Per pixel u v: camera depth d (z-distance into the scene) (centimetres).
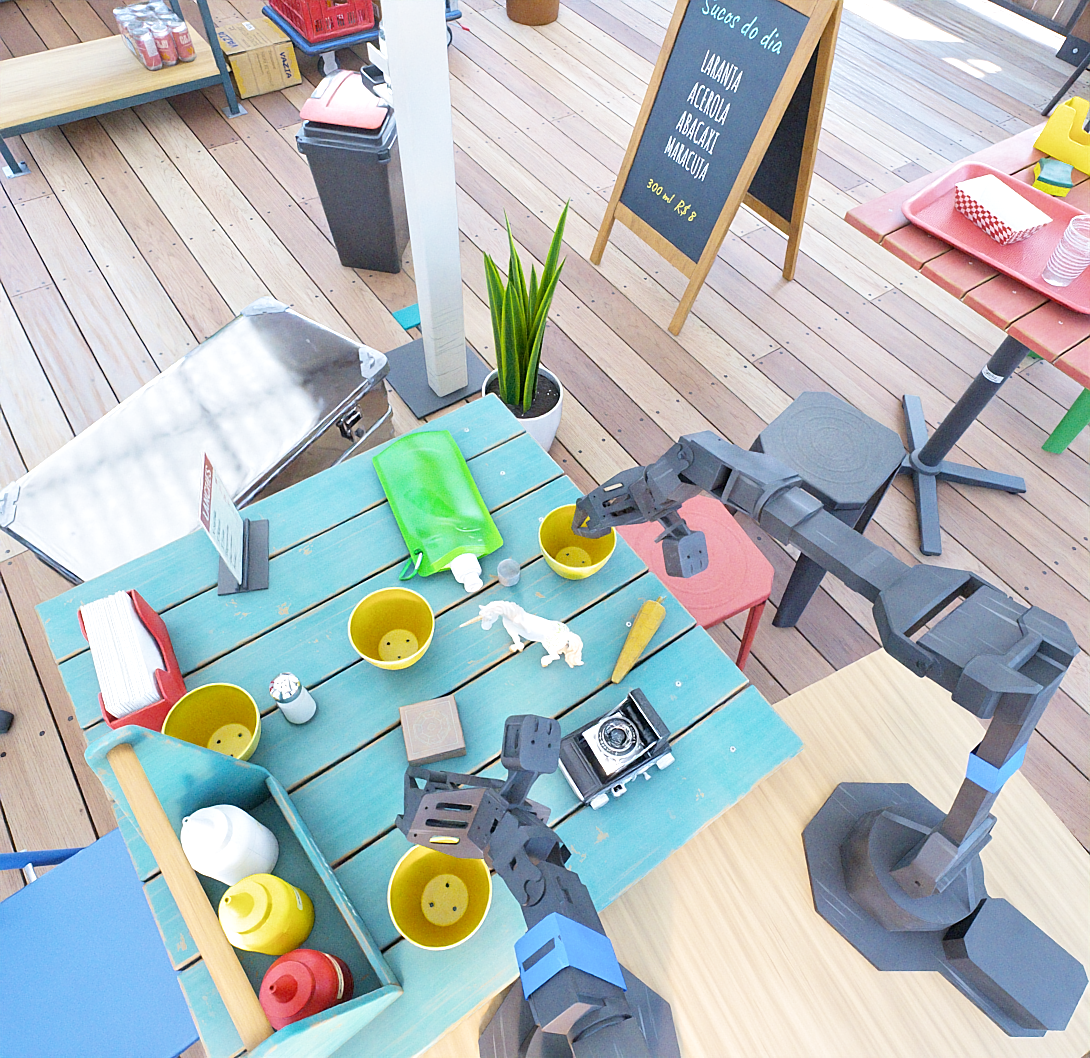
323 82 209.8
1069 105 159.2
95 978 94.6
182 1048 91.3
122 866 101.8
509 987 77.8
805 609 181.9
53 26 323.5
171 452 155.5
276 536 99.6
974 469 203.4
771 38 180.4
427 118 146.9
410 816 60.6
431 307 184.7
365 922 75.2
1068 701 172.0
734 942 81.1
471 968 73.4
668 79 206.3
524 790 62.2
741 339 233.8
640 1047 46.9
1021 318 131.5
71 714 159.7
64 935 97.1
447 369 205.1
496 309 162.3
